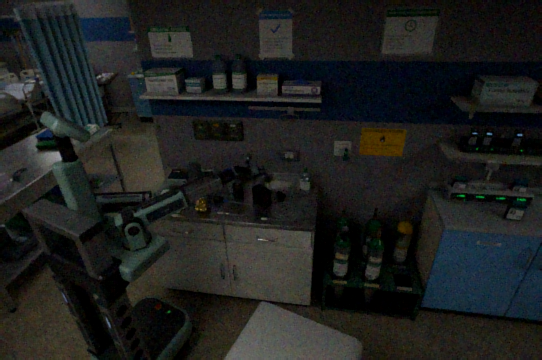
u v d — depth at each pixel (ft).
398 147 7.645
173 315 7.506
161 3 6.936
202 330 8.097
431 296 7.830
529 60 6.335
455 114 7.067
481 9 6.055
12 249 9.186
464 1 6.036
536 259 6.824
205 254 7.925
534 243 6.642
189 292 9.120
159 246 5.582
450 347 7.529
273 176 8.563
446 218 6.961
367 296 8.234
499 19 6.086
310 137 7.902
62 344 7.883
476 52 6.415
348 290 8.840
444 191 7.716
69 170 4.760
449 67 6.628
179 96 7.167
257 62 7.223
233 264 7.936
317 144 7.963
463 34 6.300
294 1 6.502
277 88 6.929
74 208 5.003
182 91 7.479
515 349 7.452
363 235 9.097
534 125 6.911
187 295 9.033
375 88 7.079
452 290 7.627
